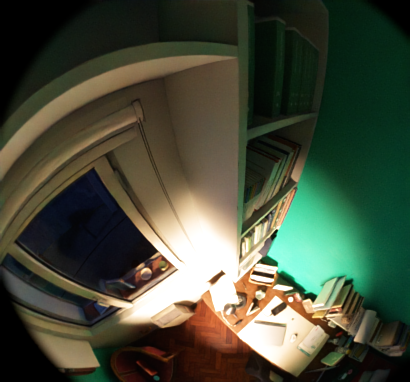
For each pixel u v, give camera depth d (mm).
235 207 340
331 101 362
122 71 76
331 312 587
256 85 241
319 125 454
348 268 629
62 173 180
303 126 468
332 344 682
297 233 874
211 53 105
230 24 94
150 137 352
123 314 702
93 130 188
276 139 534
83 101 117
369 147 335
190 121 290
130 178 369
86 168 278
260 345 835
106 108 204
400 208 297
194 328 1423
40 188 136
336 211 576
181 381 770
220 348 1222
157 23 147
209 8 83
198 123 271
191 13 100
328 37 202
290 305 1092
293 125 498
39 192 135
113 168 358
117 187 386
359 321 502
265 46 168
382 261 418
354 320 525
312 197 658
